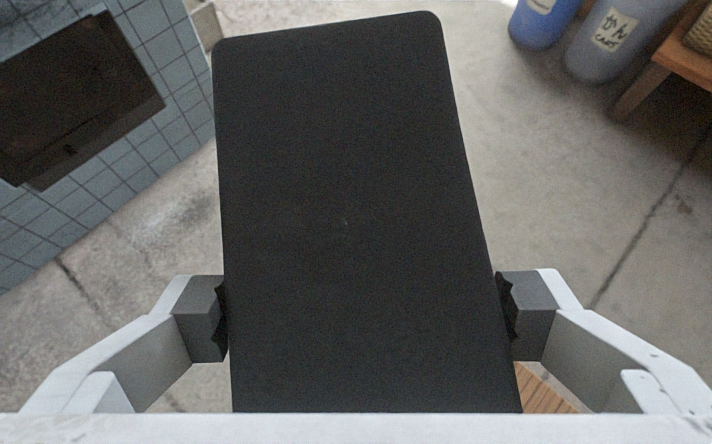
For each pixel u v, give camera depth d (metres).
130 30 0.779
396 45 0.108
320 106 0.105
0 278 0.924
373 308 0.093
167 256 1.015
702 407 0.065
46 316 0.946
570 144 1.189
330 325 0.094
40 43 0.668
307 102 0.106
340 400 0.091
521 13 1.279
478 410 0.086
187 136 1.086
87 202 0.972
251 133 0.105
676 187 1.132
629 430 0.055
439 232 0.096
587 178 1.139
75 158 0.819
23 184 0.818
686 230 1.076
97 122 0.851
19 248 0.910
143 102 0.906
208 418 0.060
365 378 0.091
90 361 0.079
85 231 1.029
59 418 0.061
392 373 0.090
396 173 0.100
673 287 1.008
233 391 0.094
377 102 0.105
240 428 0.058
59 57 0.700
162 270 0.999
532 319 0.089
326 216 0.099
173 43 0.869
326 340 0.094
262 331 0.095
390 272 0.095
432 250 0.095
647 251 1.048
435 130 0.103
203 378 0.895
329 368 0.092
